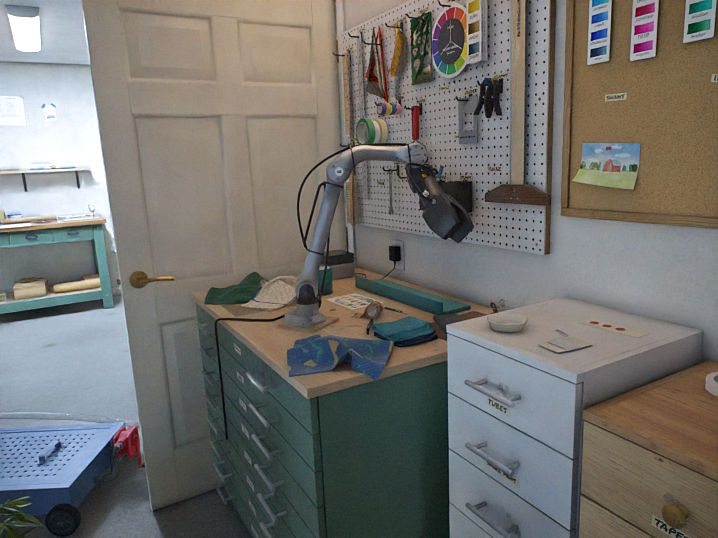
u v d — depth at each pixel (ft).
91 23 6.030
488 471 3.937
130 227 6.553
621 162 4.062
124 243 6.544
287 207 7.603
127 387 11.432
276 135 7.362
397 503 4.433
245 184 7.227
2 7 11.688
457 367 4.090
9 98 17.440
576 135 4.374
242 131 7.100
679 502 2.669
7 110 17.462
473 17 5.002
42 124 17.991
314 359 4.241
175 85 6.585
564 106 4.412
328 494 4.078
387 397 4.214
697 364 3.667
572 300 4.639
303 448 4.134
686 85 3.580
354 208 7.560
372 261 7.629
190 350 7.176
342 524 4.186
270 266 7.623
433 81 5.796
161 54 6.460
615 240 4.249
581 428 3.221
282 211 7.572
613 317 4.123
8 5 11.533
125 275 6.604
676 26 3.583
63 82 18.103
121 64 6.245
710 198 3.547
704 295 3.711
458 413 4.158
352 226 7.928
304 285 5.063
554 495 3.398
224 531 6.796
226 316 5.731
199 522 6.991
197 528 6.877
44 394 11.273
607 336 3.715
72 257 19.029
